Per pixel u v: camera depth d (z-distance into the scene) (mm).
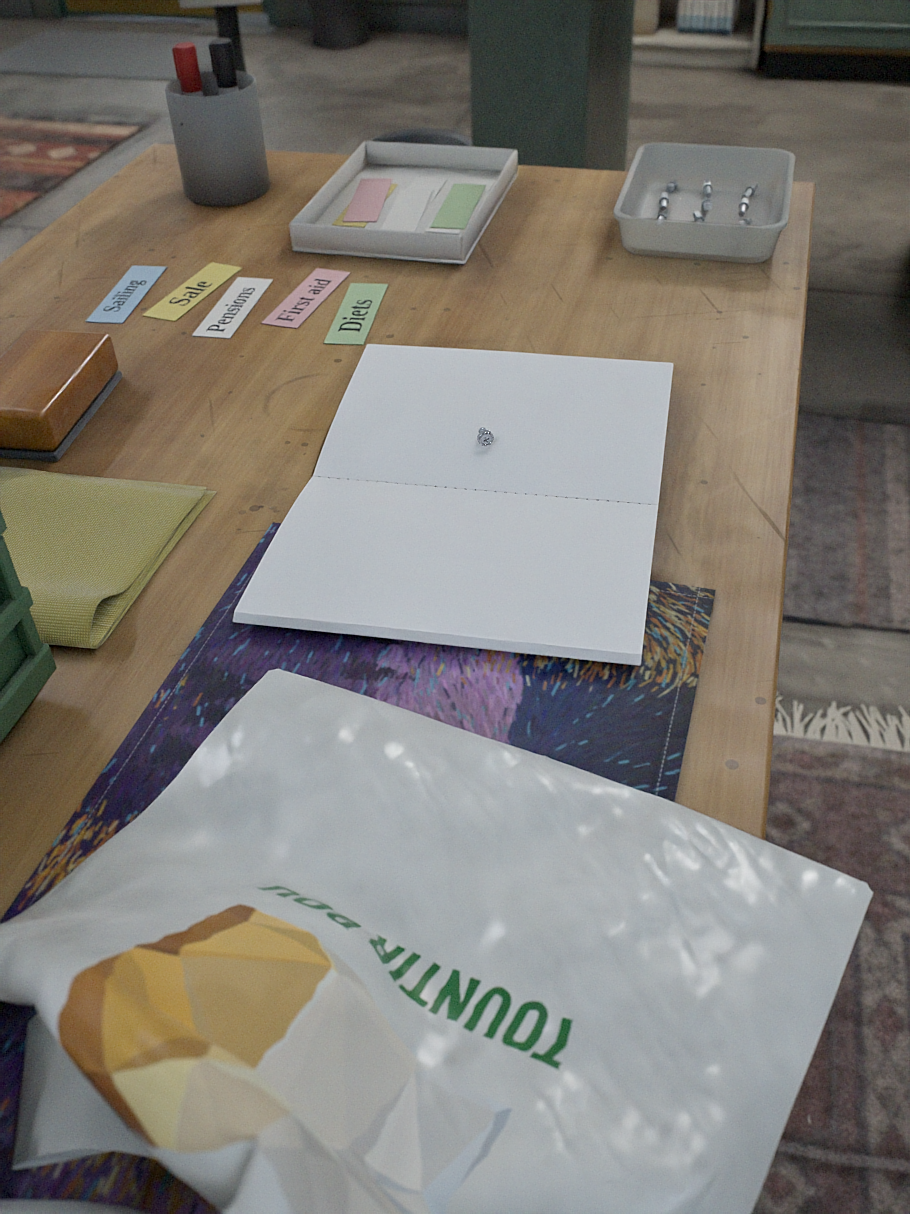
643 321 861
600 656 571
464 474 705
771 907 459
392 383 770
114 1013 331
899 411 2174
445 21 4212
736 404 768
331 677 579
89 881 458
